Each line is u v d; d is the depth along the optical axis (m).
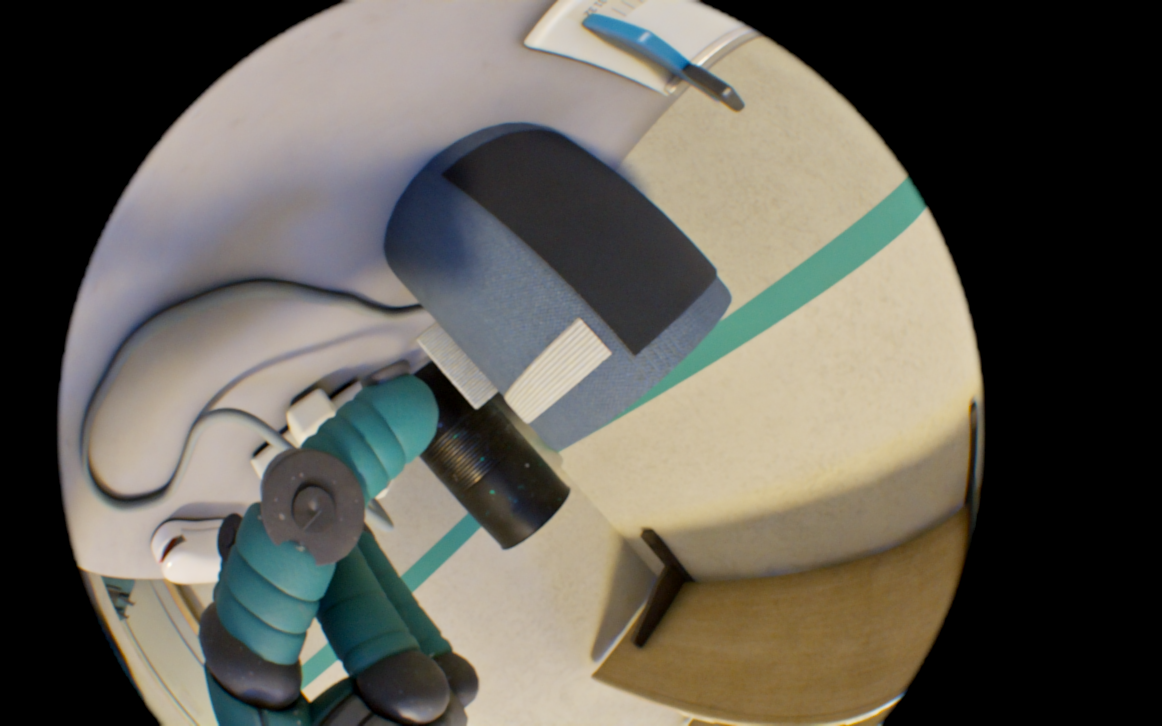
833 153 0.069
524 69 0.076
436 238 0.123
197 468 0.133
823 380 0.213
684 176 0.198
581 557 0.573
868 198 0.069
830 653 0.169
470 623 0.472
